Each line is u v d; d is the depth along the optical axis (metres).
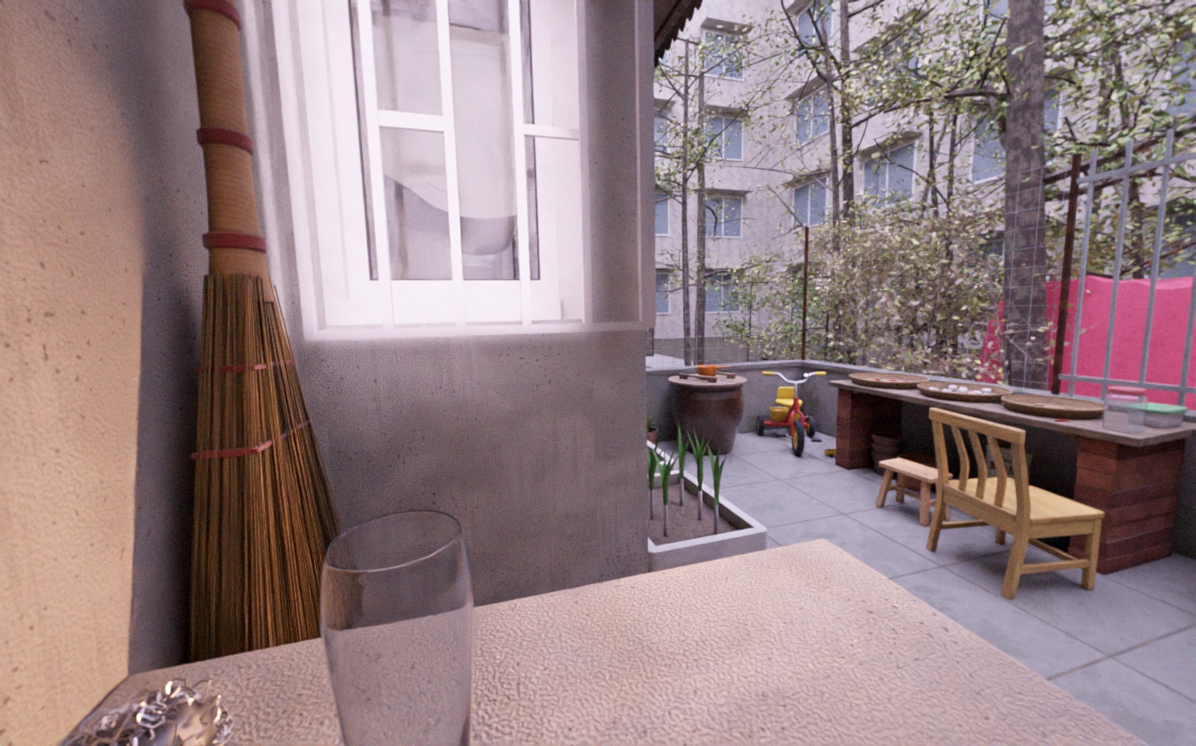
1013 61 3.553
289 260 0.642
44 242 0.275
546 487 0.785
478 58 1.083
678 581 0.410
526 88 1.466
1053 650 1.361
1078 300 2.169
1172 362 3.054
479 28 1.328
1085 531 1.610
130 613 0.326
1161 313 3.139
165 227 0.386
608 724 0.269
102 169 0.322
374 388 0.690
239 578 0.372
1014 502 1.698
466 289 0.775
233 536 0.373
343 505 0.695
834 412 3.622
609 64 0.742
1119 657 1.329
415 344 0.701
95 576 0.298
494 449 0.752
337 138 0.699
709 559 1.033
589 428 0.796
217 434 0.378
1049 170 6.056
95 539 0.300
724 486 2.682
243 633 0.376
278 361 0.444
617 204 0.770
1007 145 3.695
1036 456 2.321
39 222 0.273
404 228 2.073
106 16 0.334
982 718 0.268
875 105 5.049
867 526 2.159
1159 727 1.109
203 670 0.318
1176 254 4.083
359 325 0.676
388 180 1.593
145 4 0.376
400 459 0.712
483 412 0.741
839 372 3.550
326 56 0.670
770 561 0.440
